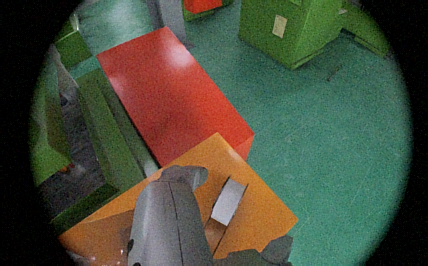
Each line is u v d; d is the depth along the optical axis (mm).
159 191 99
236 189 257
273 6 1644
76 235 272
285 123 1533
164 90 536
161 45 596
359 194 1177
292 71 1946
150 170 452
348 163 1318
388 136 1463
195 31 2456
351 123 1542
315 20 1569
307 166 1308
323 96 1730
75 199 310
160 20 2144
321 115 1589
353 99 1720
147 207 84
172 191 103
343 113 1608
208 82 576
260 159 1340
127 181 394
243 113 1594
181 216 84
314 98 1711
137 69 545
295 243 1020
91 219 291
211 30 2471
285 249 112
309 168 1299
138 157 472
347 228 1052
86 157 361
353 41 2464
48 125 236
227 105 558
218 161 360
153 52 580
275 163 1322
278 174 1274
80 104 452
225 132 524
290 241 126
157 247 67
